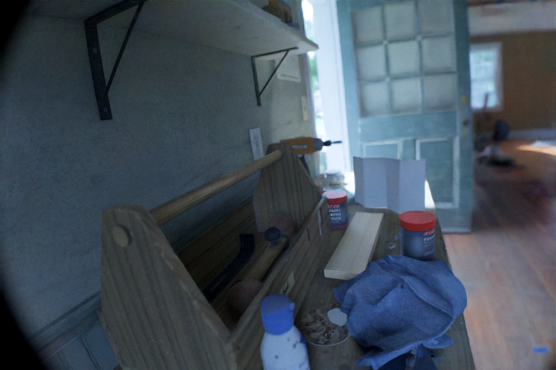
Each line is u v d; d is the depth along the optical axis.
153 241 0.288
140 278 0.311
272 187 0.777
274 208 0.792
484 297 1.569
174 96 0.596
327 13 2.307
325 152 2.721
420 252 0.582
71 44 0.384
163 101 0.566
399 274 0.527
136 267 0.308
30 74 0.328
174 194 0.588
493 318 1.397
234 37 0.663
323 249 0.689
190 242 0.563
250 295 0.436
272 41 0.752
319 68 2.455
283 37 0.724
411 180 0.824
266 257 0.612
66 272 0.370
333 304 0.493
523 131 6.205
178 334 0.317
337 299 0.509
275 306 0.296
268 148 0.752
